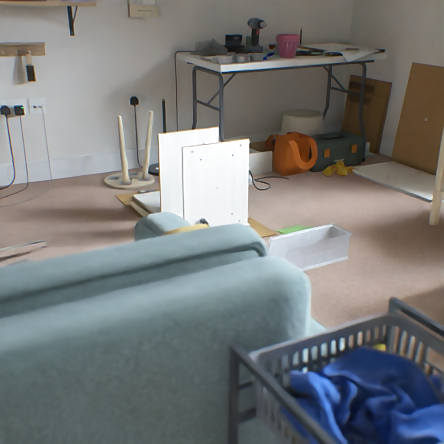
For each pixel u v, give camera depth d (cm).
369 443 81.2
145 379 85.7
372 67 445.1
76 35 366.9
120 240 300.4
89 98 382.5
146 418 88.3
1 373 75.5
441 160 309.3
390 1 420.6
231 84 426.2
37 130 374.3
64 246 293.3
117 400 84.5
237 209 310.4
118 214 332.5
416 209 344.1
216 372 91.1
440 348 91.6
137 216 330.1
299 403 83.5
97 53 376.0
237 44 403.4
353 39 457.5
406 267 276.2
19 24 351.0
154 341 84.4
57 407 80.2
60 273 86.3
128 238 302.8
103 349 81.0
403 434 77.7
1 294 82.3
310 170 407.6
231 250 98.5
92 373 81.2
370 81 448.1
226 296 89.6
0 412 76.4
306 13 436.1
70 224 318.7
